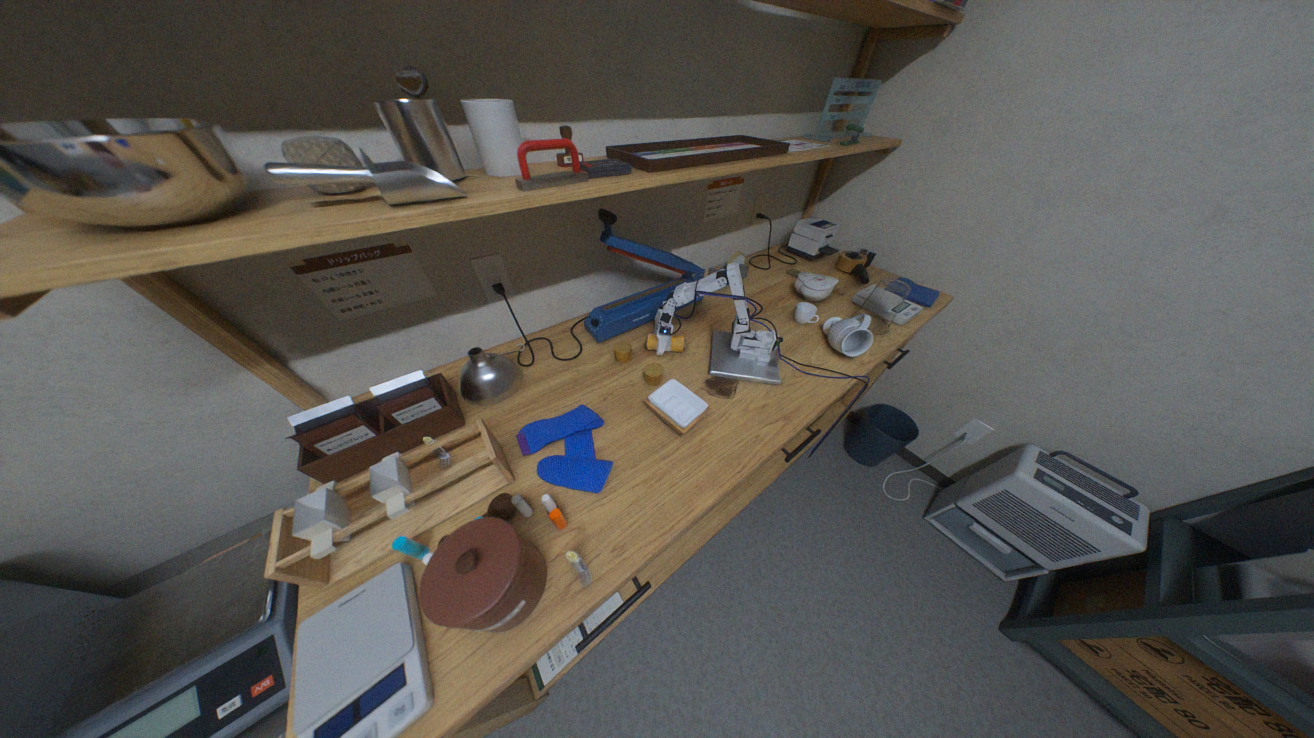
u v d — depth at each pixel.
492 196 0.440
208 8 0.359
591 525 0.512
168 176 0.294
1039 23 0.774
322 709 0.339
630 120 0.715
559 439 0.631
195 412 0.558
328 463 0.521
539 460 0.595
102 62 0.342
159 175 0.289
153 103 0.372
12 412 0.440
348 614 0.399
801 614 1.087
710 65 0.753
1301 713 0.630
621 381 0.756
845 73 1.047
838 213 1.329
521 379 0.744
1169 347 0.814
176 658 0.484
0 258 0.268
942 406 1.311
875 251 1.275
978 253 1.032
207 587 0.550
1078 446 1.029
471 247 0.671
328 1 0.402
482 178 0.513
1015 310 1.017
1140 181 0.752
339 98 0.452
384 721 0.338
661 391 0.678
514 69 0.546
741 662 0.993
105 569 0.614
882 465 1.522
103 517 0.566
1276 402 0.729
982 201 0.976
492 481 0.554
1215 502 0.832
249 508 0.710
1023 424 1.120
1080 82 0.762
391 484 0.474
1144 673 0.845
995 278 1.024
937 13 0.769
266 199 0.404
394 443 0.575
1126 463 0.958
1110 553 0.892
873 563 1.209
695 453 0.616
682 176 0.596
